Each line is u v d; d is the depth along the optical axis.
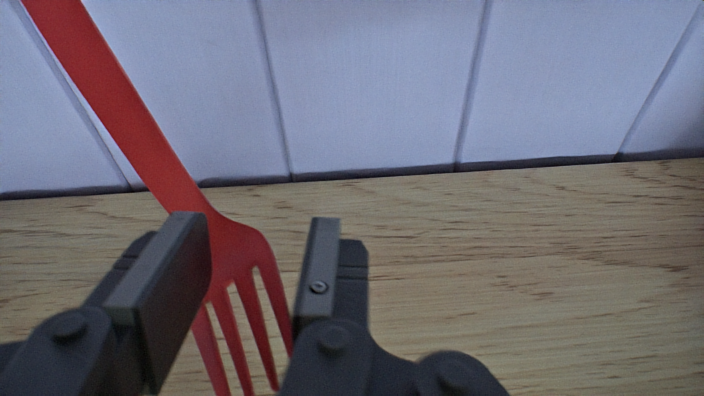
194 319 0.113
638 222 0.286
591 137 0.312
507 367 0.234
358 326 0.080
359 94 0.275
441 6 0.235
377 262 0.274
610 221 0.287
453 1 0.234
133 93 0.139
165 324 0.096
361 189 0.309
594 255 0.273
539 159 0.326
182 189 0.135
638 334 0.243
